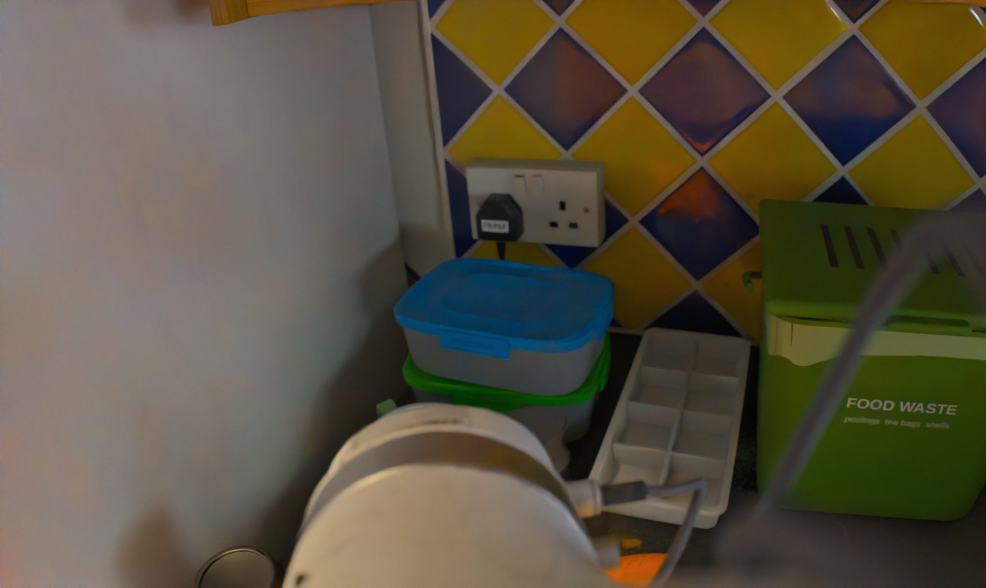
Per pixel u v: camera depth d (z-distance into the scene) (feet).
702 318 2.663
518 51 2.418
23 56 1.194
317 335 2.320
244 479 1.990
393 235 2.775
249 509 2.017
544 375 2.213
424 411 0.742
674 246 2.567
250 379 1.997
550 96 2.458
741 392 2.239
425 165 2.774
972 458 1.621
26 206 1.248
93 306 1.437
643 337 2.580
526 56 2.421
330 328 2.394
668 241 2.566
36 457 1.301
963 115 2.013
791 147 2.263
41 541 1.309
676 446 2.172
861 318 0.293
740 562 0.229
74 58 1.313
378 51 2.611
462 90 2.552
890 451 1.684
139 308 1.571
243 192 1.902
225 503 1.909
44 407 1.320
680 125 2.357
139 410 1.586
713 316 2.644
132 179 1.515
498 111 2.546
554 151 2.549
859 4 1.980
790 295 1.571
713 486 2.000
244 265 1.935
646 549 1.830
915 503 1.746
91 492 1.445
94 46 1.358
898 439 1.659
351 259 2.489
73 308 1.384
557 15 2.319
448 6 2.422
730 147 2.333
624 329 2.790
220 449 1.882
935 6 1.898
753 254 2.479
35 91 1.234
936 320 1.436
